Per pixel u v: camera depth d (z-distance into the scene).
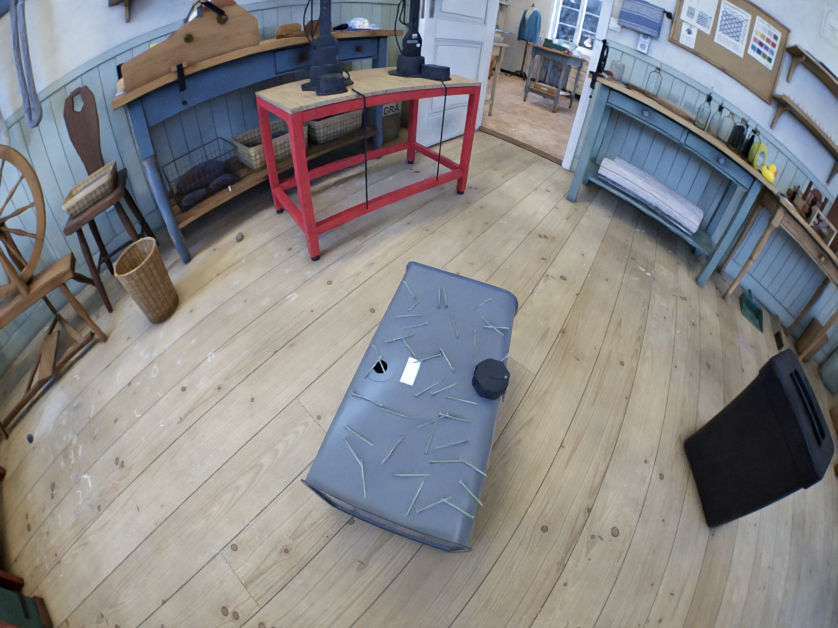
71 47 0.373
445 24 1.470
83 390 0.640
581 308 1.155
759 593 0.344
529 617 0.493
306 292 1.077
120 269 0.745
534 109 3.378
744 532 0.525
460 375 0.630
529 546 0.612
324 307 1.041
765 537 0.479
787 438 0.365
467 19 1.586
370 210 1.245
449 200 1.570
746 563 0.446
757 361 1.045
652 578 0.514
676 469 0.726
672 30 1.052
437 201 1.552
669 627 0.400
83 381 0.661
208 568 0.468
